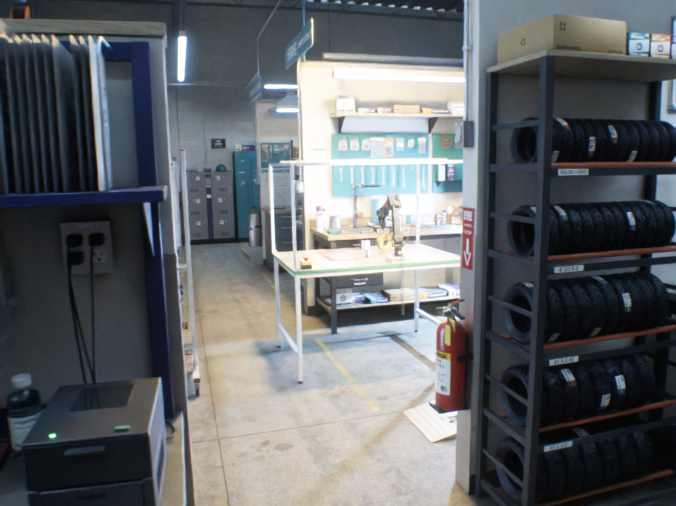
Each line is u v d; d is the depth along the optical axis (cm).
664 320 242.2
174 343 132.3
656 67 202.5
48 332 124.0
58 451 84.9
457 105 541.5
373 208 541.1
